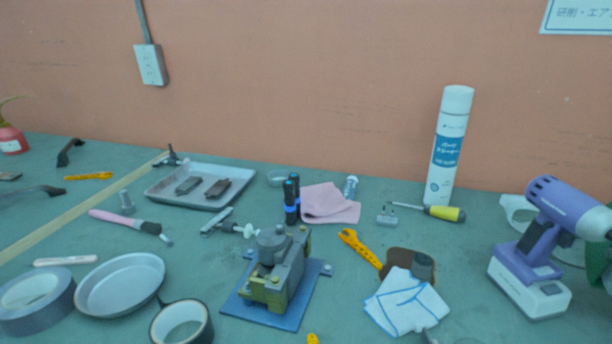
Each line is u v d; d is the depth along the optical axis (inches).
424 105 35.12
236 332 21.89
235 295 24.20
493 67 31.55
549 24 28.68
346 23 33.38
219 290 25.02
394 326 21.53
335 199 34.99
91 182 39.79
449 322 22.39
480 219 32.50
